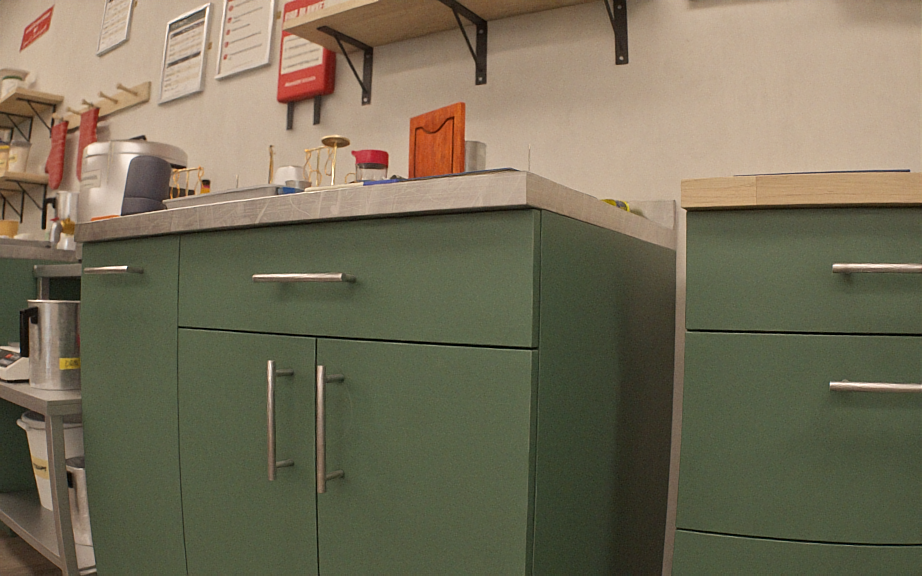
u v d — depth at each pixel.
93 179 1.659
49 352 1.341
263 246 0.979
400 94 1.635
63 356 1.360
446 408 0.812
